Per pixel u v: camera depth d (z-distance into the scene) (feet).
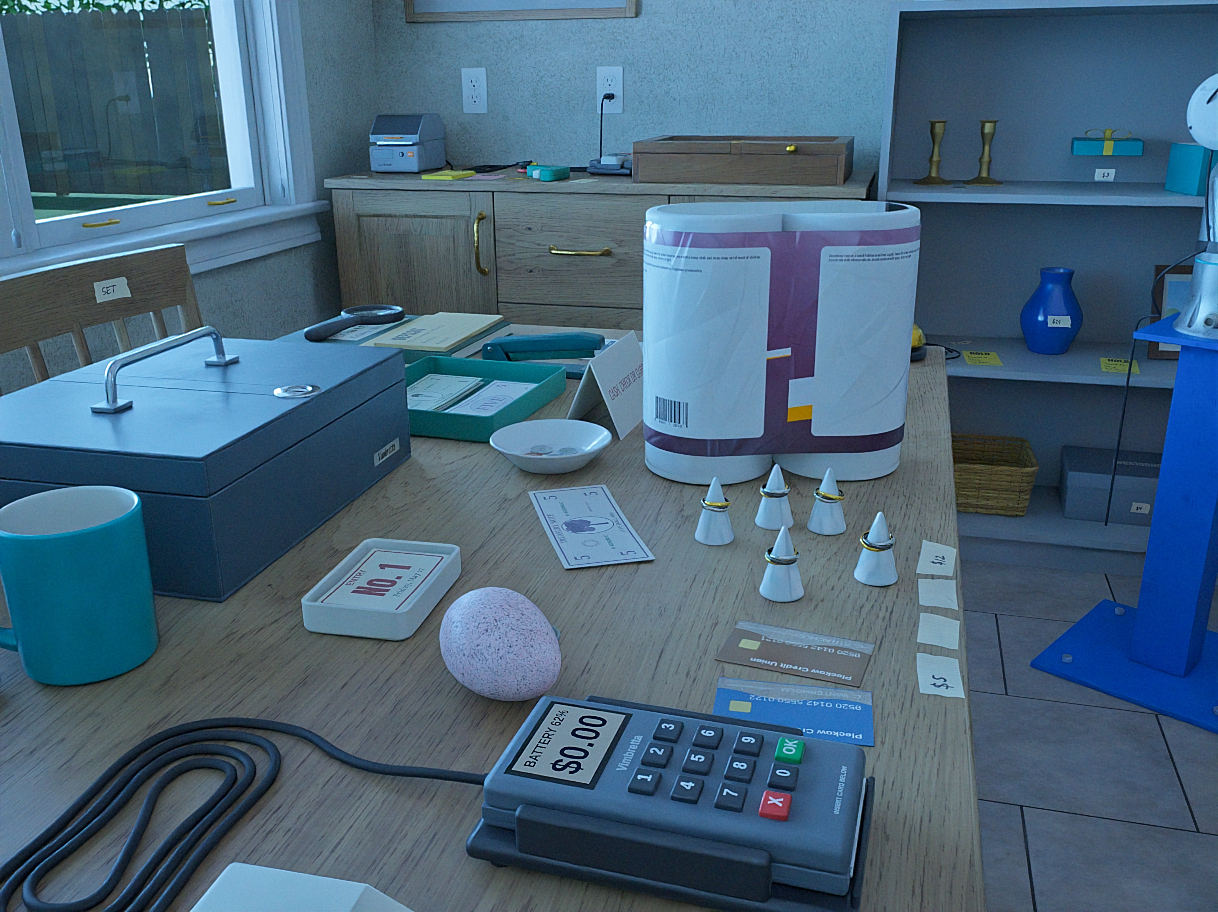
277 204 8.456
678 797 1.511
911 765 1.796
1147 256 8.345
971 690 6.632
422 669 2.101
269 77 8.140
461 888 1.531
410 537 2.708
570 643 2.193
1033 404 8.920
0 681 2.071
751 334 2.887
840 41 8.536
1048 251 8.520
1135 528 8.230
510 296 8.351
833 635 2.216
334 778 1.775
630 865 1.483
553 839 1.508
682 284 2.859
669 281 2.880
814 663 2.106
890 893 1.515
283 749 1.853
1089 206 8.341
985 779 5.784
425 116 8.777
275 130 8.028
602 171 8.446
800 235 2.815
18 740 1.885
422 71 9.495
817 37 8.570
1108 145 7.642
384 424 3.086
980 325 8.832
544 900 1.508
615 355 3.567
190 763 1.793
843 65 8.585
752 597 2.381
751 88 8.822
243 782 1.740
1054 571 8.198
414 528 2.762
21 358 5.981
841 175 7.520
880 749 1.839
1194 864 5.149
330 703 1.989
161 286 4.573
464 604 1.962
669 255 2.858
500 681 1.895
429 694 2.015
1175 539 6.491
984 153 8.088
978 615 7.540
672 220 2.830
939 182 8.121
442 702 1.989
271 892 1.238
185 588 2.382
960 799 1.711
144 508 2.339
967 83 8.293
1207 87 5.608
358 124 9.362
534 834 1.516
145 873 1.544
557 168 8.089
